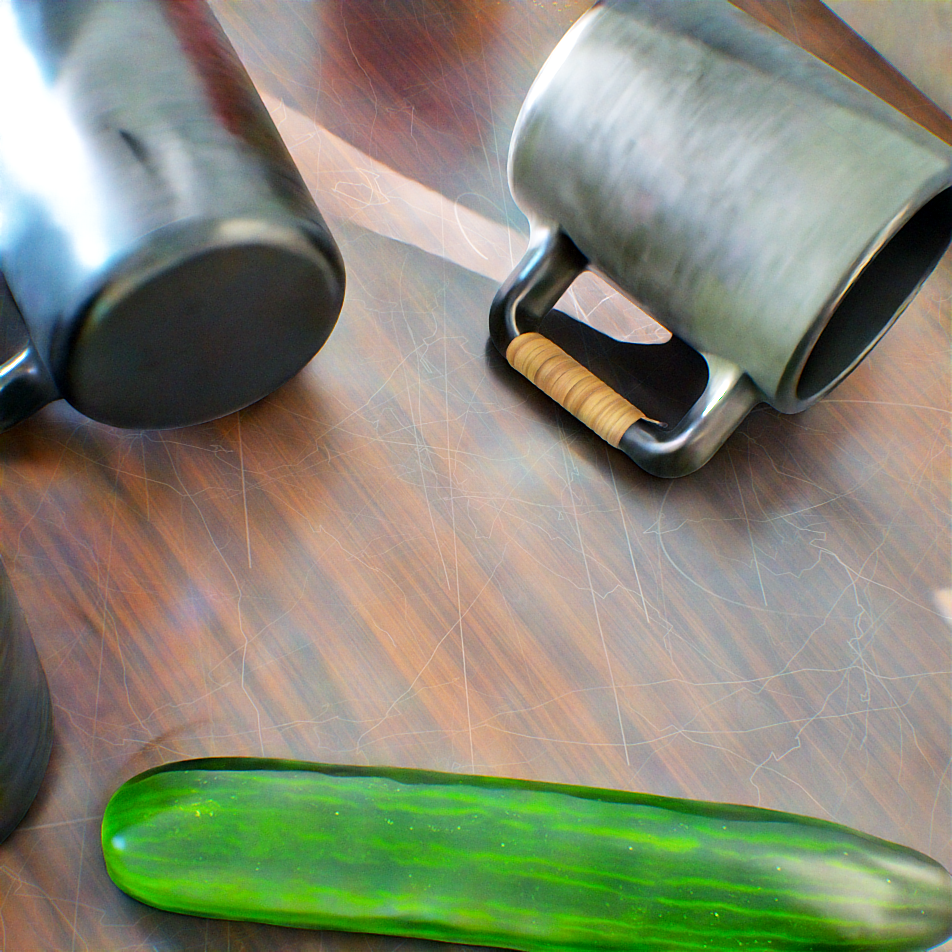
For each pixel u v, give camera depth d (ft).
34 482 1.363
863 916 1.106
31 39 1.271
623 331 1.490
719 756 1.272
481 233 1.542
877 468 1.428
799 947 1.100
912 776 1.273
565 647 1.314
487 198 1.566
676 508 1.392
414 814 1.102
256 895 1.100
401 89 1.636
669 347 1.484
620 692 1.295
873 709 1.302
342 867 1.095
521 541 1.364
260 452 1.394
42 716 1.176
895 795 1.264
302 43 1.662
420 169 1.580
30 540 1.334
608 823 1.102
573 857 1.092
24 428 1.391
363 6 1.697
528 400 1.442
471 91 1.641
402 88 1.637
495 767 1.254
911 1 1.722
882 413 1.460
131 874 1.099
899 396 1.471
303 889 1.100
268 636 1.301
